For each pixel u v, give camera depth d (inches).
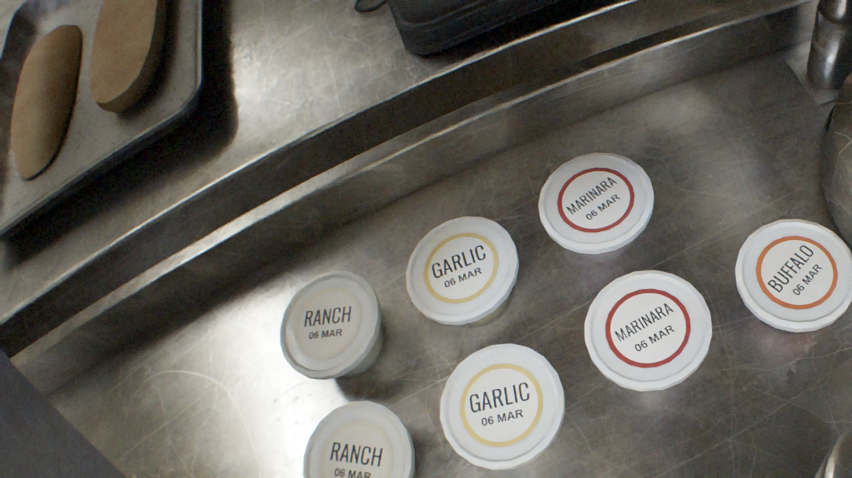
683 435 13.71
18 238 14.21
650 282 13.52
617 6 16.17
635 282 13.52
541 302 14.73
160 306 14.09
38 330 14.42
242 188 15.08
